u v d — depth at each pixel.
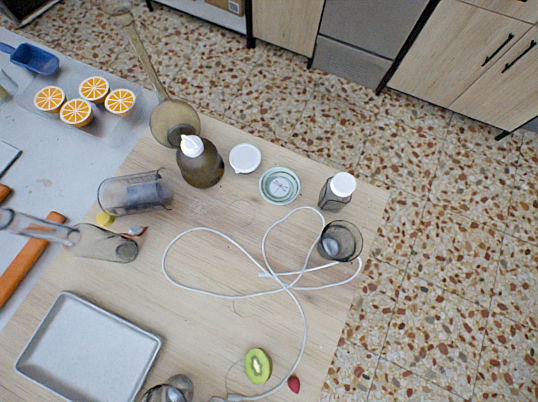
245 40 1.974
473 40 1.275
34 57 0.759
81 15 2.031
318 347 0.542
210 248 0.603
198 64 1.898
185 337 0.545
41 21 2.006
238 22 1.849
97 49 1.929
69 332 0.544
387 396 1.277
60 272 0.582
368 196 0.647
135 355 0.532
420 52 1.431
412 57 1.473
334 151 1.692
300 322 0.557
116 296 0.568
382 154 1.690
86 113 0.665
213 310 0.562
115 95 0.683
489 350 1.345
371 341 1.352
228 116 1.765
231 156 0.630
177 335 0.546
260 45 1.961
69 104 0.673
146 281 0.579
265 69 1.891
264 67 1.897
